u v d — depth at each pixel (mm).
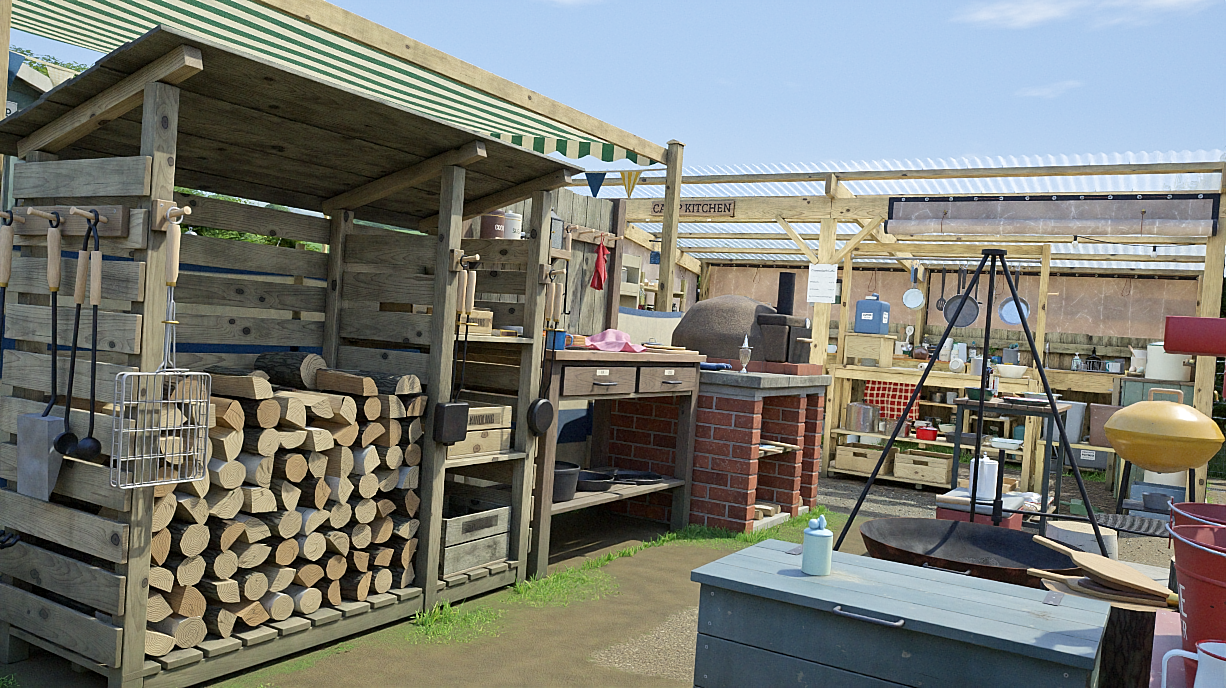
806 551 2168
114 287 2157
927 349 9009
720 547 4330
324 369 2876
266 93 2394
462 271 2978
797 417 5101
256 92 2393
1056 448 8690
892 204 6523
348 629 2740
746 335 4741
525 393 3427
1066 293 8704
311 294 3223
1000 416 8750
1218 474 8779
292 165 2918
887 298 9562
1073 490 7125
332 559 2730
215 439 2400
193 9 3790
